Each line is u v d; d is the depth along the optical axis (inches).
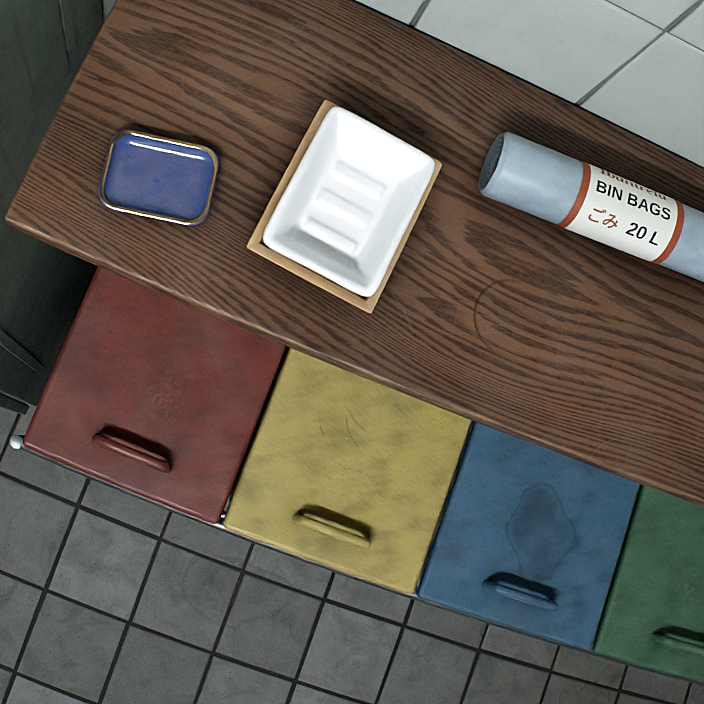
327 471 45.01
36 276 45.22
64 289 55.28
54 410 41.99
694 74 27.37
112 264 25.68
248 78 28.14
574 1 26.15
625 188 28.71
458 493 46.58
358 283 25.66
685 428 29.51
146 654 60.56
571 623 46.54
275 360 45.61
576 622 46.63
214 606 62.76
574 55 28.70
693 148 31.37
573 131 30.91
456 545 45.90
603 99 30.51
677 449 29.25
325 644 64.26
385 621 65.91
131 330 43.94
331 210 26.96
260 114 27.98
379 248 26.35
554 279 29.43
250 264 26.82
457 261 28.65
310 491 44.54
